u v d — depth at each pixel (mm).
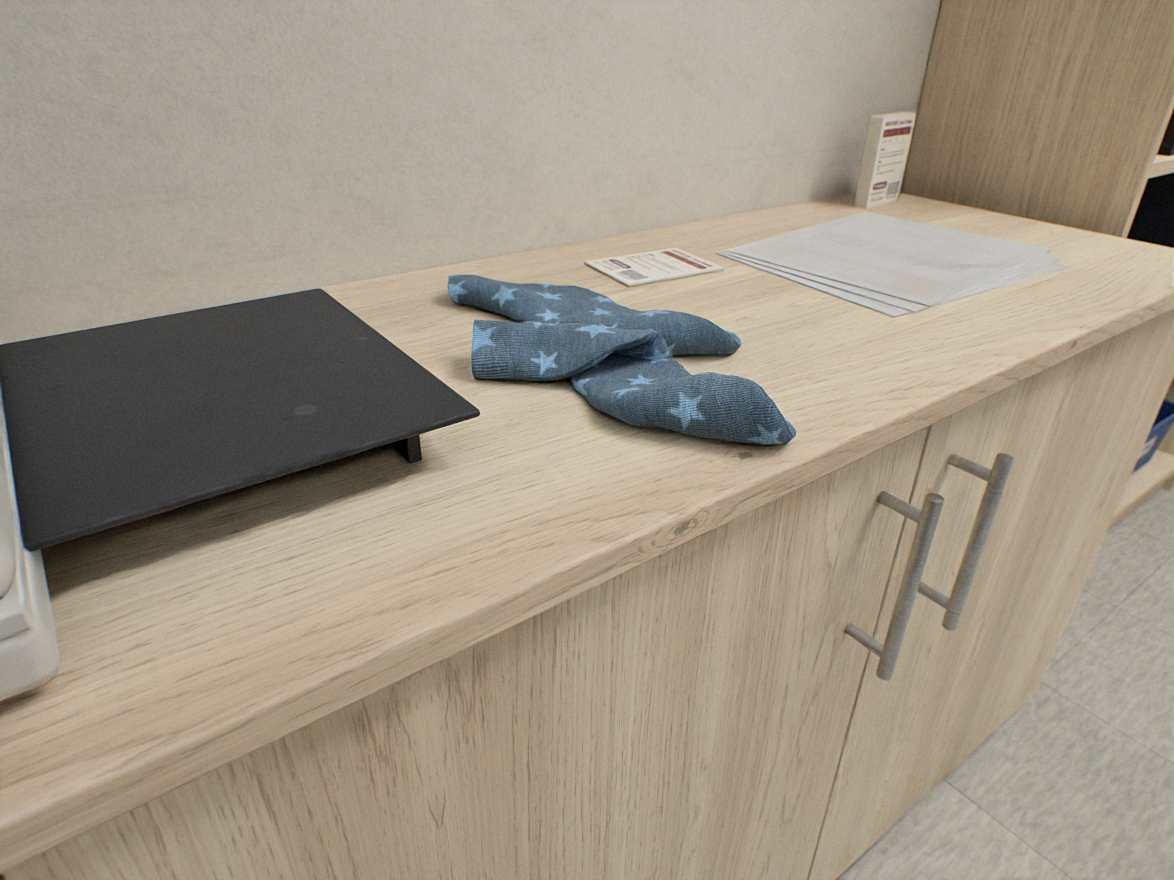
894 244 842
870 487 532
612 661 425
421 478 413
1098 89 939
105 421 389
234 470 350
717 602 468
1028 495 750
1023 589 877
